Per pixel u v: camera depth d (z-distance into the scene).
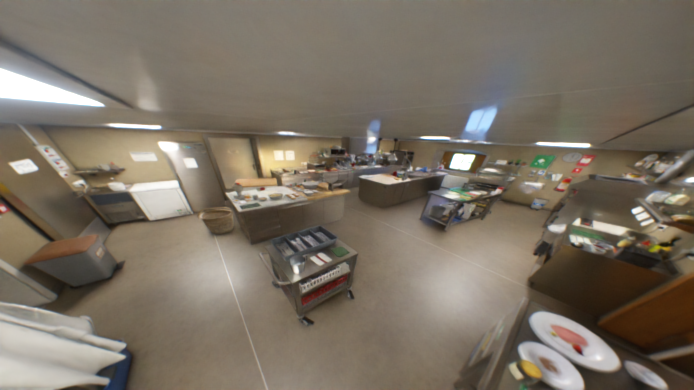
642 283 1.554
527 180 4.953
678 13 0.056
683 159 2.245
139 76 0.149
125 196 3.033
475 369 1.096
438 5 0.057
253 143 4.487
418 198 5.406
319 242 1.734
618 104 0.172
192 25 0.074
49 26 0.079
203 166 3.386
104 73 0.145
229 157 4.521
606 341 0.943
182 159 3.157
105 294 1.852
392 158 3.938
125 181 3.347
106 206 2.962
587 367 0.811
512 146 4.956
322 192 3.223
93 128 2.848
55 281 1.865
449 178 6.390
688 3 0.053
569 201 2.665
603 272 1.700
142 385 1.206
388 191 4.237
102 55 0.109
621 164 3.784
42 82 0.161
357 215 4.022
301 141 4.972
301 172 4.746
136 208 3.195
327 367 1.342
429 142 6.597
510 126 0.416
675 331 1.415
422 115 0.301
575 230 2.160
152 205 3.242
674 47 0.075
